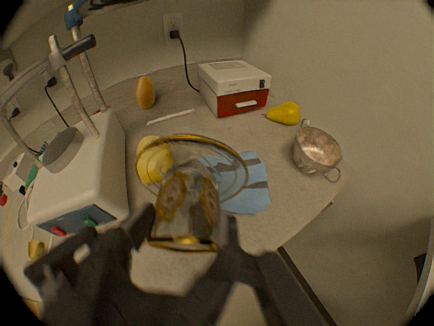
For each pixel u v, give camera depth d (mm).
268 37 380
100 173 156
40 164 135
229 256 57
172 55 431
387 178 195
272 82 463
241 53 542
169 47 405
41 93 211
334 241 383
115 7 124
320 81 300
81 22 104
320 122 350
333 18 179
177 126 374
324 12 187
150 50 380
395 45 94
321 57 265
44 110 251
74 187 128
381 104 177
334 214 374
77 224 137
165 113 417
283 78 411
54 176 133
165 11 305
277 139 348
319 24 218
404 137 143
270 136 354
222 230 77
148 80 379
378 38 119
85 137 195
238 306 585
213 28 419
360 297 222
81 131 208
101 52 290
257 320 503
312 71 308
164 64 441
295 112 336
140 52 367
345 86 243
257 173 264
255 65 502
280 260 52
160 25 333
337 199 355
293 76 373
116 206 169
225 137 348
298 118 344
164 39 376
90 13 92
